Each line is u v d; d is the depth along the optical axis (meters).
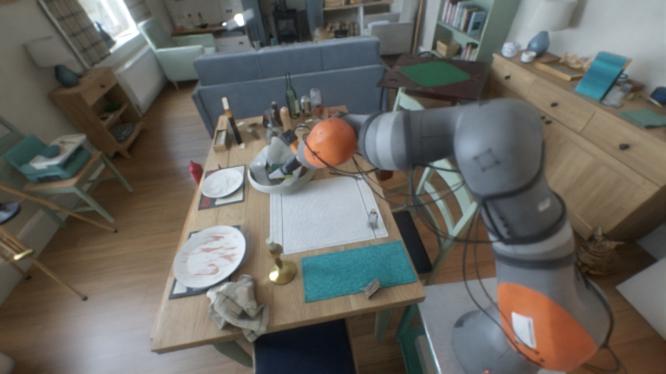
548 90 1.796
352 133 0.679
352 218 1.102
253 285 0.886
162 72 4.087
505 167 0.394
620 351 1.336
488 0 2.375
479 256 1.763
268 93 2.589
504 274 0.532
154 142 3.058
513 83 2.078
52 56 2.146
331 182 1.270
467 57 2.831
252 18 4.875
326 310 0.842
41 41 2.207
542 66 1.900
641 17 1.577
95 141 2.637
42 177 1.846
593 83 1.555
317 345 1.008
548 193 0.429
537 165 0.403
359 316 1.496
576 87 1.689
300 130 1.633
